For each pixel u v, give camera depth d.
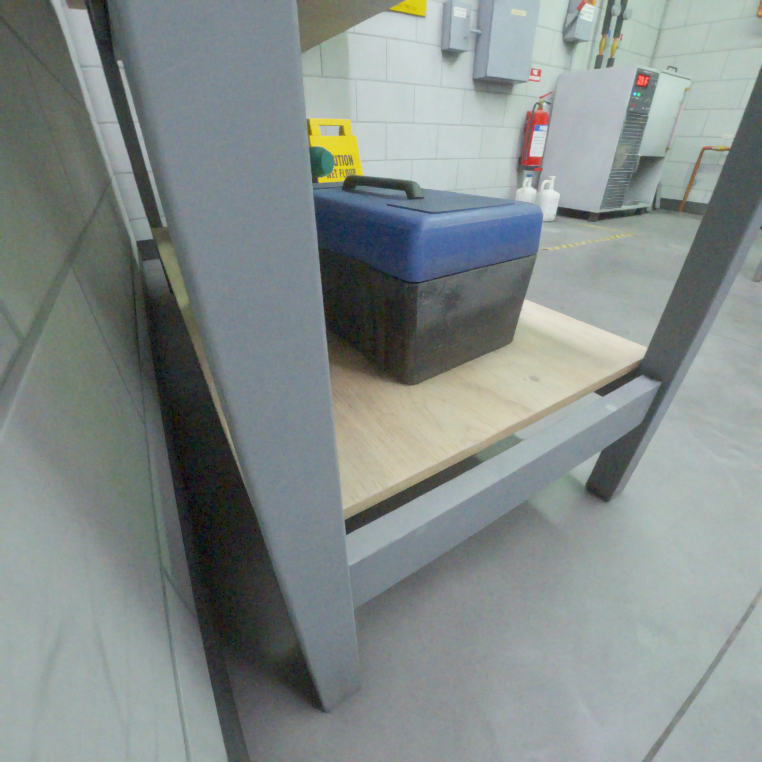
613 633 0.415
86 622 0.142
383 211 0.357
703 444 0.681
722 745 0.325
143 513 0.289
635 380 0.455
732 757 0.316
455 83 2.224
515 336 0.524
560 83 2.536
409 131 2.223
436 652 0.404
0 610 0.097
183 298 0.663
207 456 0.666
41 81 0.426
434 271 0.348
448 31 1.992
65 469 0.174
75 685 0.119
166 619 0.248
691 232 2.414
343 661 0.312
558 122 2.639
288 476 0.170
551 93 2.633
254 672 0.388
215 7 0.083
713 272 0.376
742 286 1.469
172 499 0.442
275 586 0.468
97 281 0.421
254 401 0.141
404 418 0.370
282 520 0.182
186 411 0.779
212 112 0.092
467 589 0.464
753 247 2.082
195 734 0.215
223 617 0.435
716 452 0.662
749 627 0.412
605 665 0.388
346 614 0.270
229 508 0.570
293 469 0.170
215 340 0.122
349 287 0.439
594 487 0.589
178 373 0.909
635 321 1.160
